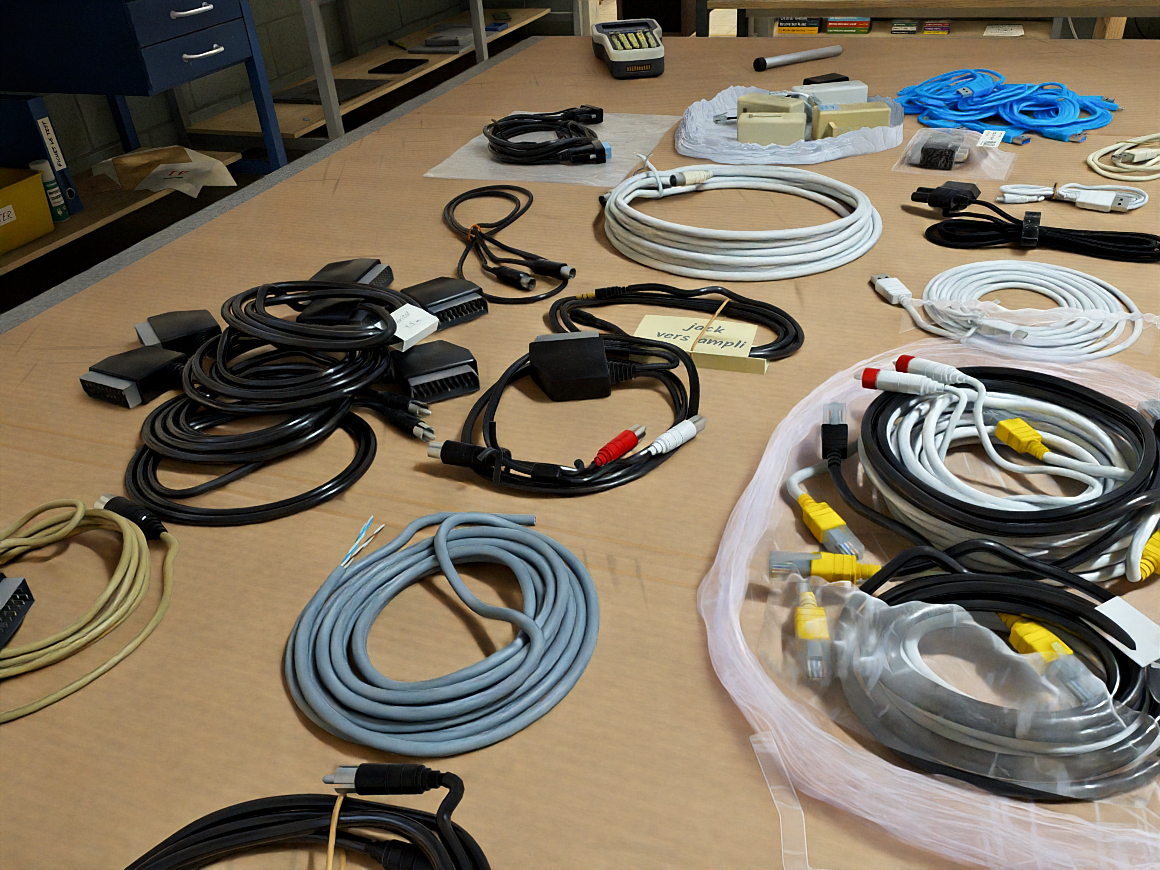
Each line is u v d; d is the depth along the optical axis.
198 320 0.663
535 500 0.493
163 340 0.640
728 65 1.273
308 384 0.564
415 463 0.529
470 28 4.420
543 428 0.550
